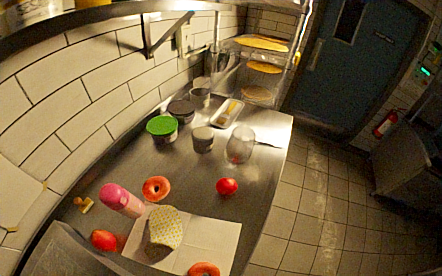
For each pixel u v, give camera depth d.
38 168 0.284
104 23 0.297
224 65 1.044
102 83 0.408
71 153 0.390
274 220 1.220
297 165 1.646
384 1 0.506
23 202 0.229
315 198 1.366
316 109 1.730
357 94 1.344
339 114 1.626
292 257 0.970
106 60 0.379
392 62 0.889
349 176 1.548
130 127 0.603
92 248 0.309
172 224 0.406
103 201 0.295
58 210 0.346
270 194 0.505
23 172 0.232
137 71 0.518
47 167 0.313
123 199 0.323
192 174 0.545
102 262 0.261
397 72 0.902
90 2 0.145
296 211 1.276
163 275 0.302
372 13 0.673
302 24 0.483
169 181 0.519
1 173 0.169
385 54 0.883
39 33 0.072
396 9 0.488
